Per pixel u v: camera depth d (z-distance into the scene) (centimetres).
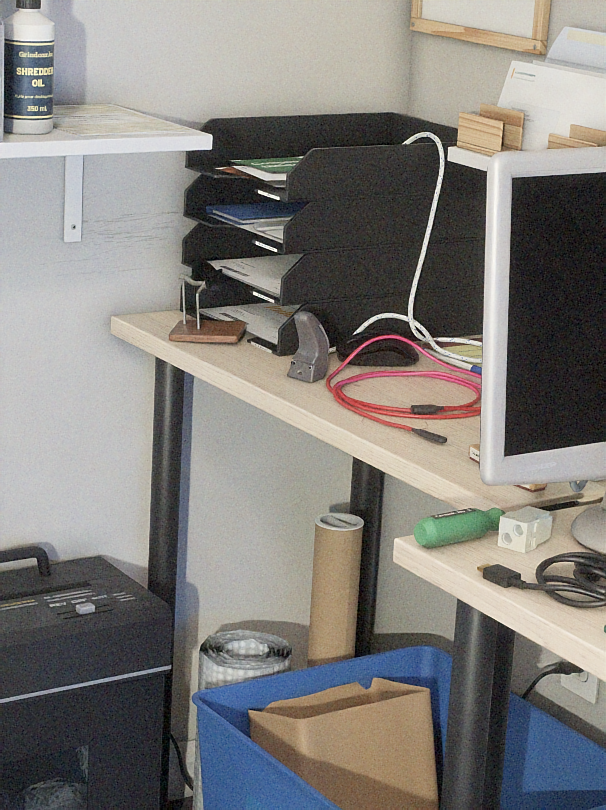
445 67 277.4
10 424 264.9
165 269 271.4
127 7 258.1
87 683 254.4
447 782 193.6
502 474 179.6
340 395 234.7
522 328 178.2
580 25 253.0
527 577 181.5
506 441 179.5
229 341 255.1
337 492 297.5
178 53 263.9
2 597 259.1
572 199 178.7
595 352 183.4
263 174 255.6
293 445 290.9
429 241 259.7
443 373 245.0
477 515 189.4
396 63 283.0
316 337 240.2
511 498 202.9
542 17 257.1
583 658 168.0
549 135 238.4
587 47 250.5
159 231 269.4
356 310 256.2
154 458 269.9
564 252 179.3
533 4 259.0
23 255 259.4
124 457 275.8
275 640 278.1
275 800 243.8
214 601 290.6
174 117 266.1
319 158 247.1
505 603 176.2
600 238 181.3
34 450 267.9
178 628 288.4
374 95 282.4
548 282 178.9
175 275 272.5
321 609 278.0
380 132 281.5
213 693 260.3
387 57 281.9
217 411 282.1
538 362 179.9
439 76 278.8
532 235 177.0
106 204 264.0
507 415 179.1
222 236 271.9
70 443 270.6
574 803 254.0
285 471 291.3
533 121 248.1
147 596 261.4
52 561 273.9
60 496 271.9
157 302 272.1
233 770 252.0
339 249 252.3
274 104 273.9
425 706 263.6
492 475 179.0
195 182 267.5
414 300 260.9
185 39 263.9
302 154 275.4
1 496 267.0
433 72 279.8
